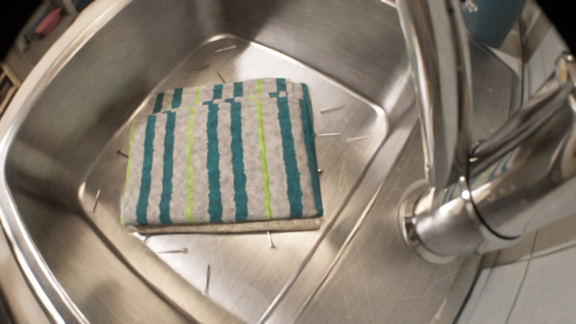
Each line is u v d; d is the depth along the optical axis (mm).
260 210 350
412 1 63
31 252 184
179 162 367
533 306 110
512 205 90
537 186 72
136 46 342
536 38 217
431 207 150
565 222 111
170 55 417
